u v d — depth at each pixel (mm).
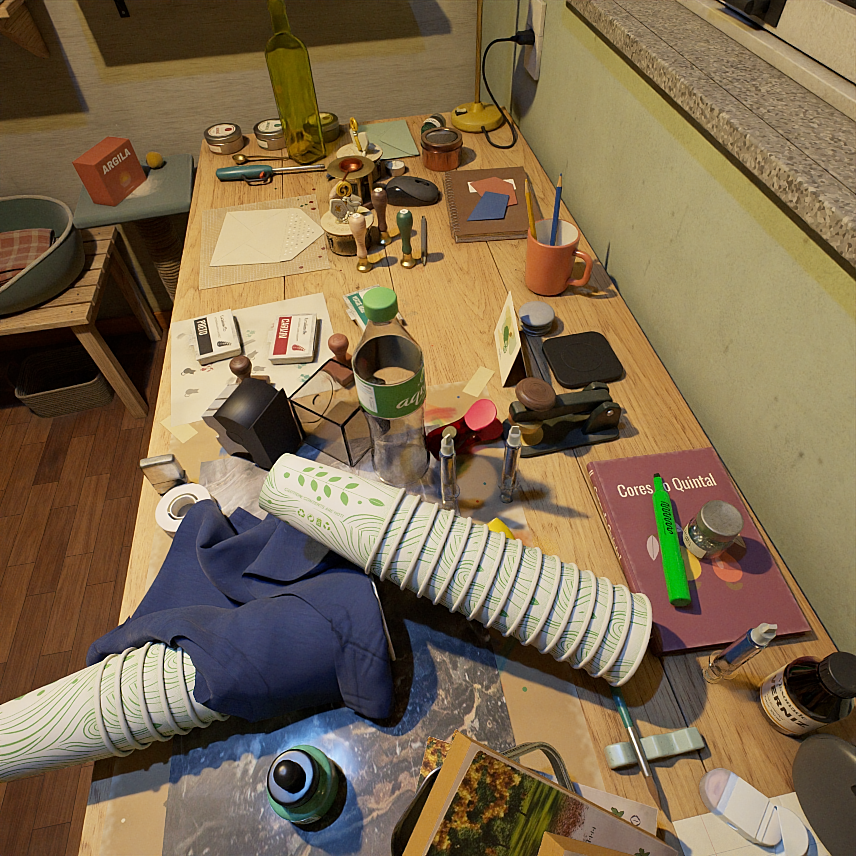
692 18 701
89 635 1295
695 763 463
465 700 497
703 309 665
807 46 571
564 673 509
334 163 981
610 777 459
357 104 1520
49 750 426
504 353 734
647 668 510
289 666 449
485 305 833
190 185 1399
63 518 1491
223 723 491
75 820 1074
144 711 432
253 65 1408
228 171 1069
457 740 340
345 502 461
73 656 1266
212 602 557
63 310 1405
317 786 418
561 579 458
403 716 490
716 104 547
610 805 405
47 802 1094
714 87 571
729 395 642
